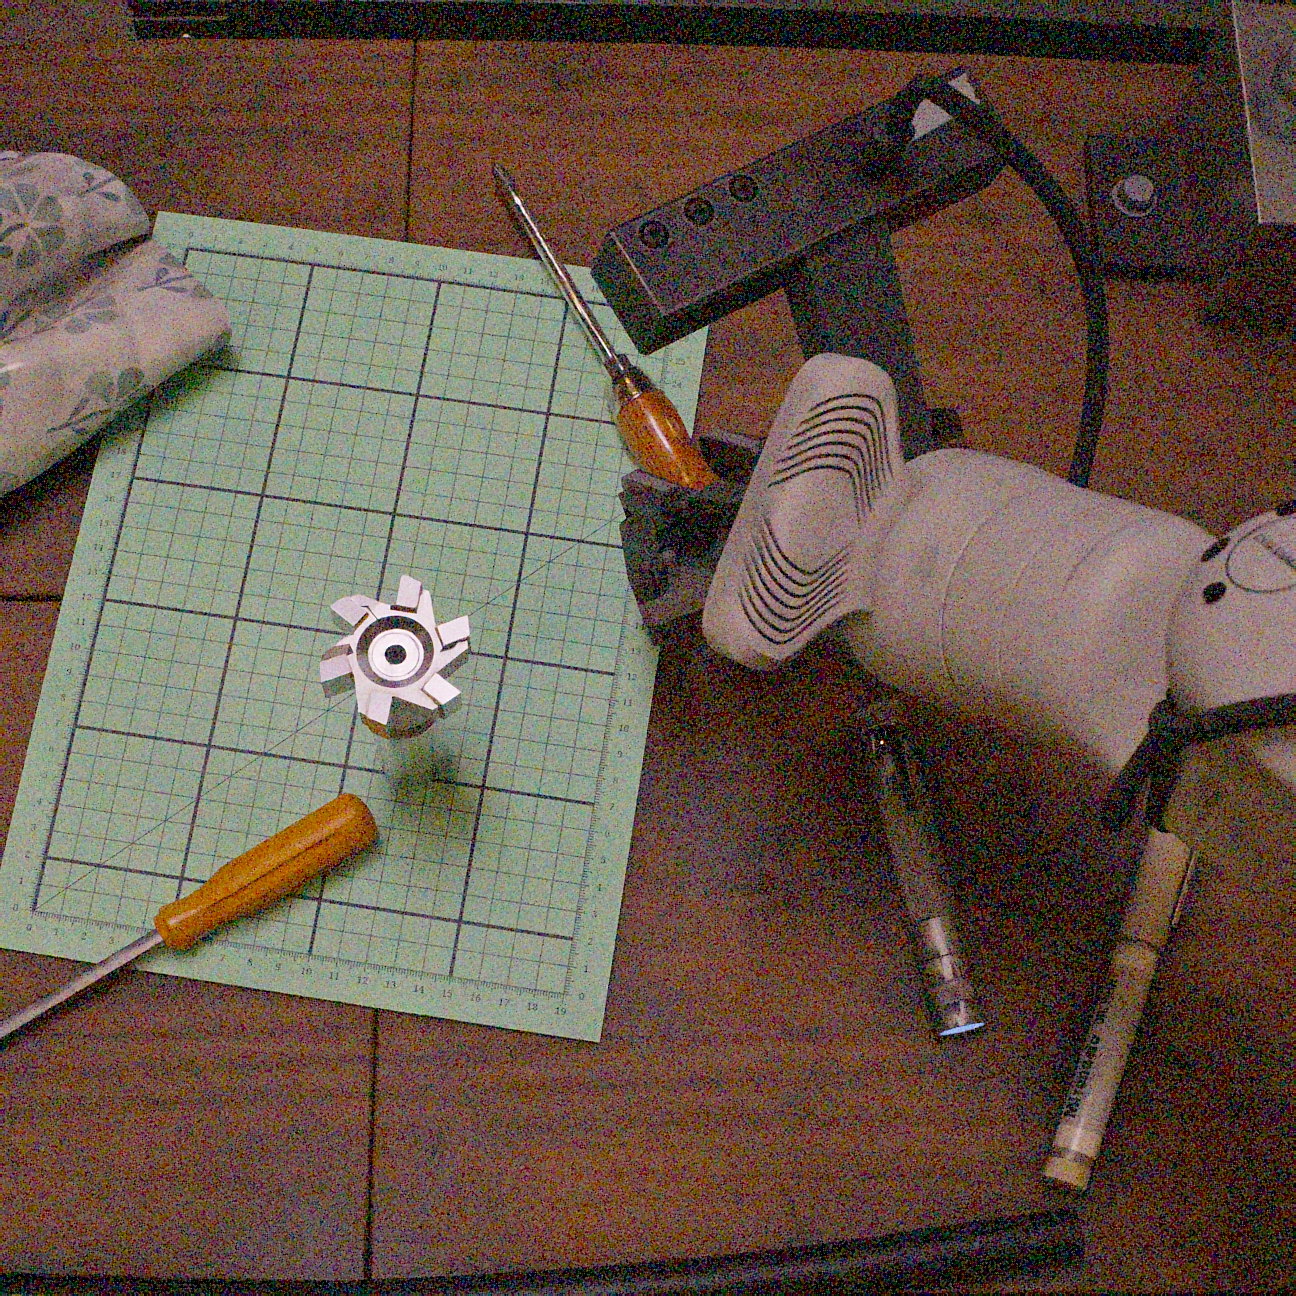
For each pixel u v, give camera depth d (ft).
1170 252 2.598
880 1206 2.331
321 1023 2.379
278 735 2.454
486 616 2.492
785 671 2.488
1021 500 1.818
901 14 2.935
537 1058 2.371
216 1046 2.372
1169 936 2.410
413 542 2.515
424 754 2.332
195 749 2.449
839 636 2.010
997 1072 2.370
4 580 2.512
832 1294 2.261
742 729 2.469
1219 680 1.449
